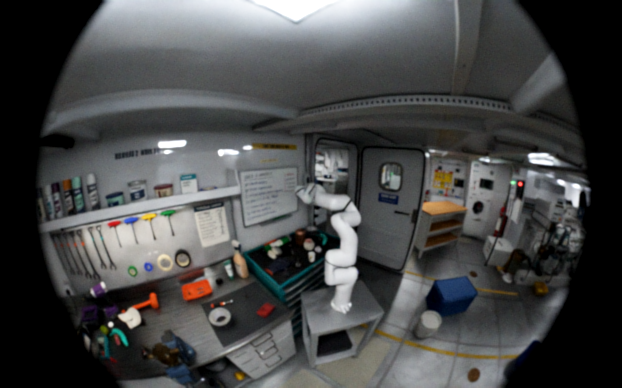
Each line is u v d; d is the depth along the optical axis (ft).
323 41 0.684
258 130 3.427
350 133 4.697
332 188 19.703
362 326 4.010
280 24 0.520
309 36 0.638
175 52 0.491
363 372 2.201
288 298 2.771
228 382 1.473
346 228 2.288
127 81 0.453
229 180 3.058
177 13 0.222
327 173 19.825
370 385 1.694
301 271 3.178
